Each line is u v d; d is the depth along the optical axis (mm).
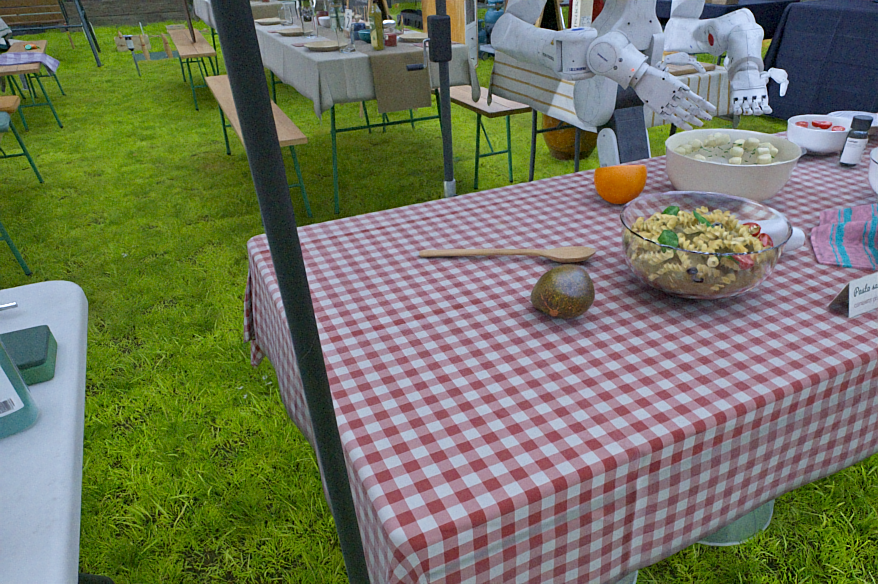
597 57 1302
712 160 1247
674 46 1739
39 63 4555
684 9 1740
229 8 145
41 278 2619
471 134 4317
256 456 1654
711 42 1515
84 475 1640
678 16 1764
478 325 829
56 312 889
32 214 3259
